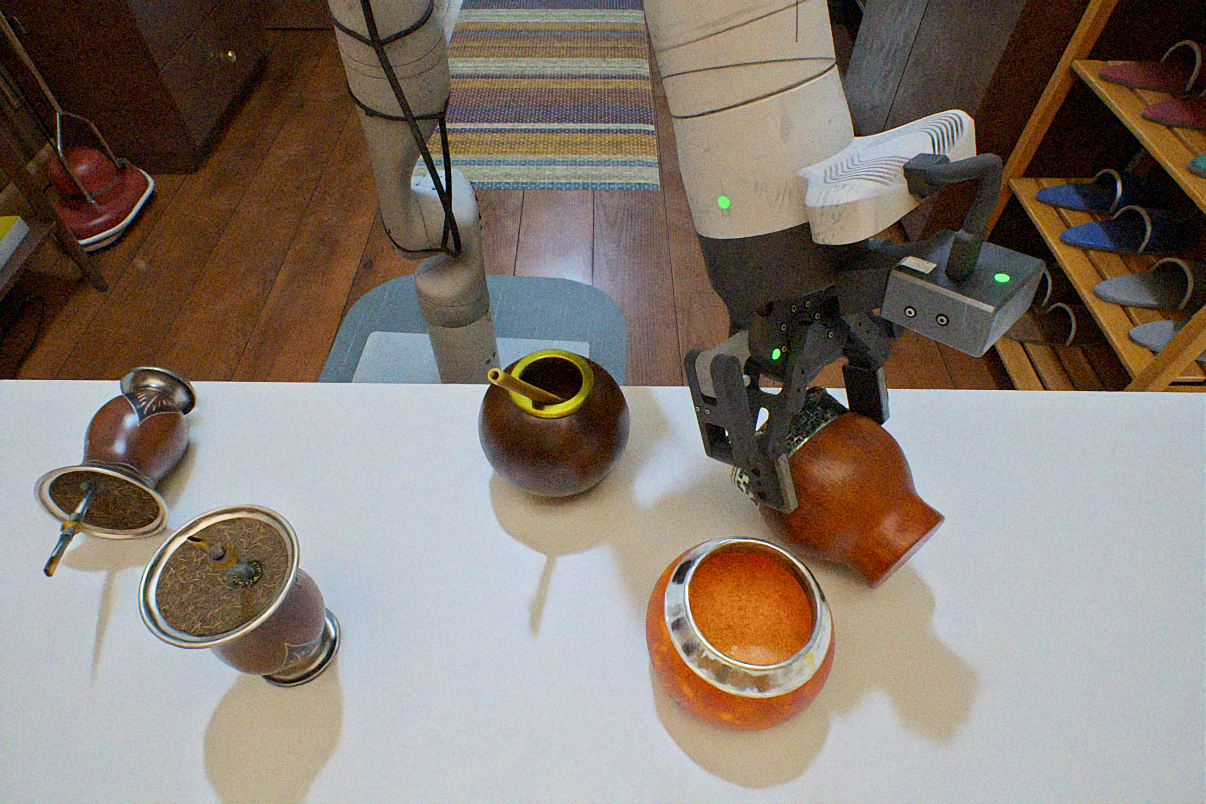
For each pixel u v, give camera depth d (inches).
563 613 15.14
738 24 9.64
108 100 67.18
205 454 17.74
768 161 10.47
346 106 83.08
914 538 13.30
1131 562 15.91
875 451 13.84
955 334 9.90
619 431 15.38
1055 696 14.03
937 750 13.40
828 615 12.60
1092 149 53.98
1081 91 50.23
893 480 13.75
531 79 86.86
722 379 11.64
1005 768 13.19
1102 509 16.80
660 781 13.06
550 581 15.60
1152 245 45.31
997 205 53.48
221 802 12.79
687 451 17.86
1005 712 13.84
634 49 92.21
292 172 74.24
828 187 9.29
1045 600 15.33
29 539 16.19
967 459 17.72
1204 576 15.68
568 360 15.39
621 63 89.66
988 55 49.90
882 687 14.15
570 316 43.70
